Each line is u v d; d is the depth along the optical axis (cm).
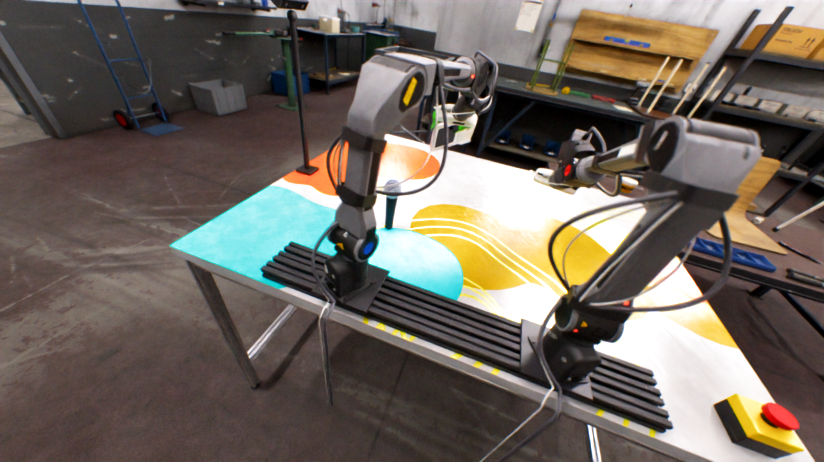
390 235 82.0
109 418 104.2
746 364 63.7
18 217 174.1
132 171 229.4
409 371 133.5
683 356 63.0
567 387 49.9
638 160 37.6
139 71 290.4
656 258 35.9
